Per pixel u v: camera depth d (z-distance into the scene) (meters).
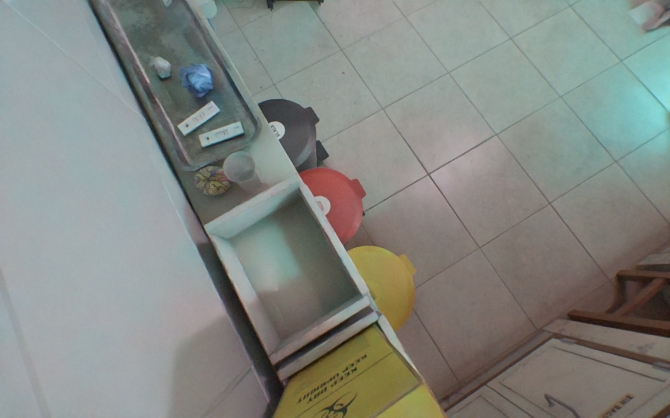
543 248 1.402
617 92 1.577
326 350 0.365
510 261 1.390
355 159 1.509
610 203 1.446
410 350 1.311
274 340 0.411
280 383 0.433
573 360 1.027
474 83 1.597
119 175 0.316
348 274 0.424
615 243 1.404
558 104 1.565
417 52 1.643
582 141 1.518
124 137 0.383
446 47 1.648
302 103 1.581
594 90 1.581
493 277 1.375
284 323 0.443
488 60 1.627
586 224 1.425
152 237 0.311
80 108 0.315
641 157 1.496
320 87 1.601
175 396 0.217
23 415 0.126
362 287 0.400
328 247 0.467
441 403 1.234
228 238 0.472
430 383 1.281
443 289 1.366
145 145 0.440
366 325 0.371
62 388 0.146
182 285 0.316
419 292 1.364
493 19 1.685
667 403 0.714
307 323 0.443
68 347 0.161
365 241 1.418
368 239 1.420
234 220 0.413
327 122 1.556
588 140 1.519
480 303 1.351
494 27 1.673
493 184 1.473
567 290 1.359
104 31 0.563
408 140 1.529
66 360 0.156
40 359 0.144
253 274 0.459
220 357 0.310
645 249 1.396
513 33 1.663
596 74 1.601
